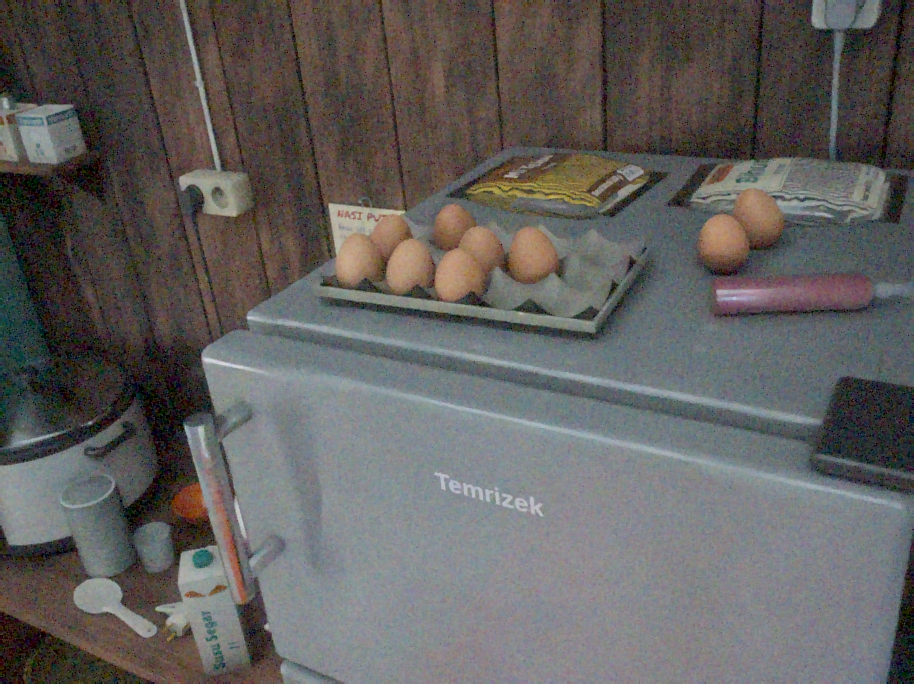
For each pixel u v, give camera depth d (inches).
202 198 60.22
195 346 70.88
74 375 67.43
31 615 60.57
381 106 52.17
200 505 68.84
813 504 20.82
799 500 20.95
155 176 64.33
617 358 26.32
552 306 28.59
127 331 74.49
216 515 29.15
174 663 55.62
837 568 21.27
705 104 42.98
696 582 23.59
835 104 38.17
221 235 63.75
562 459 23.97
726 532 22.39
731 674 24.43
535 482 24.82
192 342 70.84
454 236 32.47
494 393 25.50
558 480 24.37
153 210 66.08
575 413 24.20
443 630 29.87
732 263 30.03
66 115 63.51
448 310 28.84
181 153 62.04
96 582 62.47
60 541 64.84
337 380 27.20
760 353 25.83
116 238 69.70
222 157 60.29
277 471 30.46
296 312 31.18
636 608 25.08
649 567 24.16
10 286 77.24
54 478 62.71
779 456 21.71
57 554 66.06
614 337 27.48
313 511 30.47
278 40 53.67
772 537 21.78
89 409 64.42
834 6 35.92
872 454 20.43
